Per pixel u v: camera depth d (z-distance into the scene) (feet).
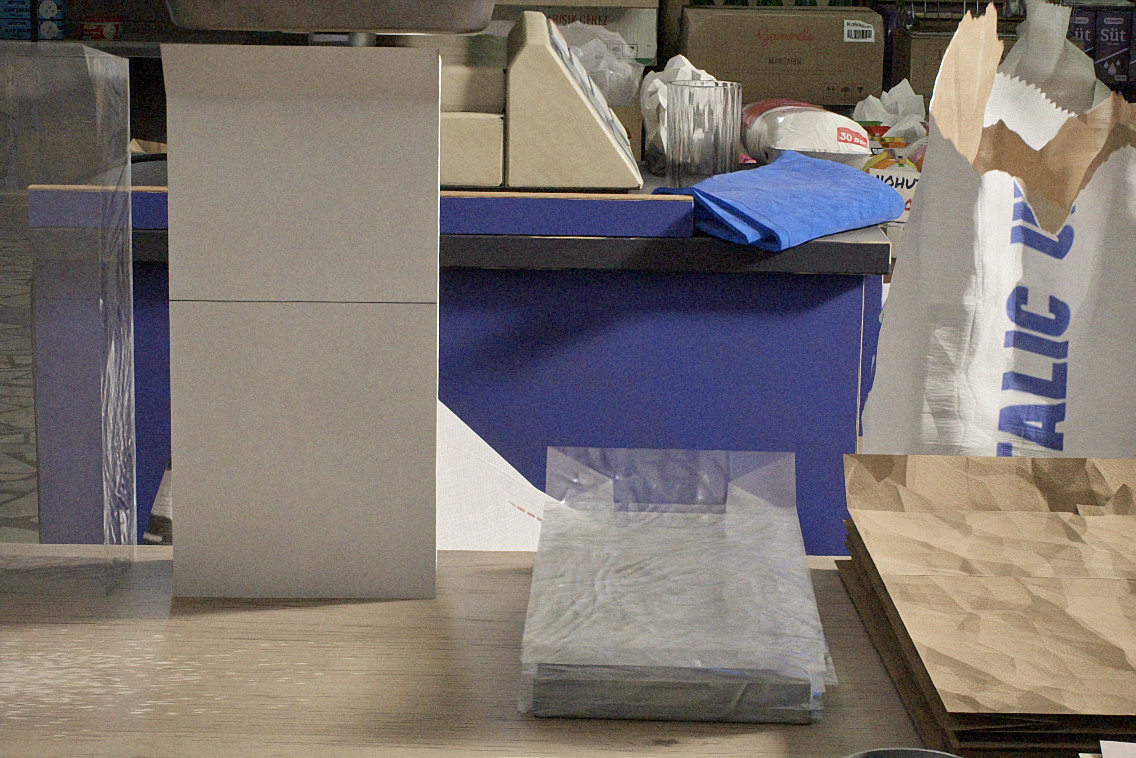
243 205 3.549
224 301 3.773
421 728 3.143
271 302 3.578
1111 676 3.102
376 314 3.588
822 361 7.087
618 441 7.130
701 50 16.538
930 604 3.373
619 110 16.935
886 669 3.395
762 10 16.841
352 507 3.646
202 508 3.635
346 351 3.600
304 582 3.660
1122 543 3.696
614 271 7.035
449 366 7.086
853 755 2.517
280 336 3.591
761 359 7.085
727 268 6.968
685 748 3.090
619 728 3.155
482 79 7.169
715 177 7.205
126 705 3.206
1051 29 13.406
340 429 3.625
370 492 3.644
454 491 5.729
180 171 3.537
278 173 3.541
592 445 7.132
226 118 3.525
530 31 7.412
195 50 3.448
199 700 3.229
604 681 3.172
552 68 7.127
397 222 3.561
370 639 3.482
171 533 5.094
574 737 3.121
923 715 3.136
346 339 3.594
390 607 3.626
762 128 7.892
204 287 3.570
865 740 3.128
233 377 3.597
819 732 3.153
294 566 3.657
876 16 16.624
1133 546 3.685
